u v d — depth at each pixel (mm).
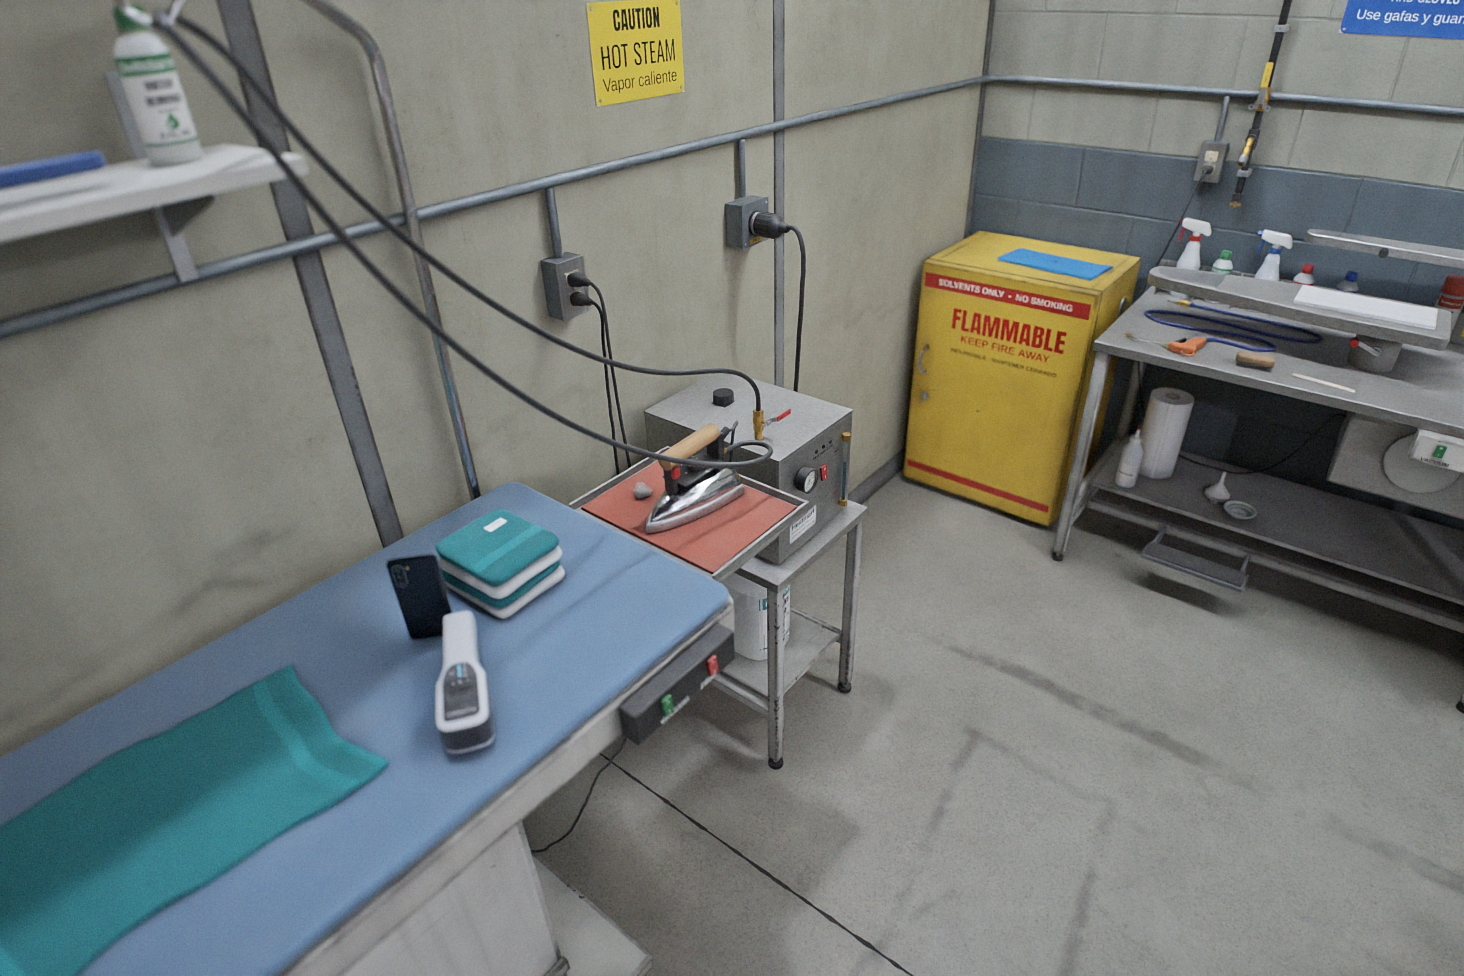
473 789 976
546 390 1671
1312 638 2371
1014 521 2943
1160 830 1862
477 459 1588
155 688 1133
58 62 904
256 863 896
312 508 1346
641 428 1944
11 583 1033
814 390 2530
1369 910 1665
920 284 2880
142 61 852
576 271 1567
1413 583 2196
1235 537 2810
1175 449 2648
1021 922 1695
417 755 1023
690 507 1467
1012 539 2852
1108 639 2409
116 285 1026
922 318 2819
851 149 2264
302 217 1181
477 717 1002
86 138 950
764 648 2076
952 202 2874
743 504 1517
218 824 936
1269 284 2264
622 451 1917
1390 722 2089
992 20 2673
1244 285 2261
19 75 880
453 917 1237
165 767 1008
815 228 2250
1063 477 2785
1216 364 2166
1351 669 2257
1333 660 2291
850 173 2299
